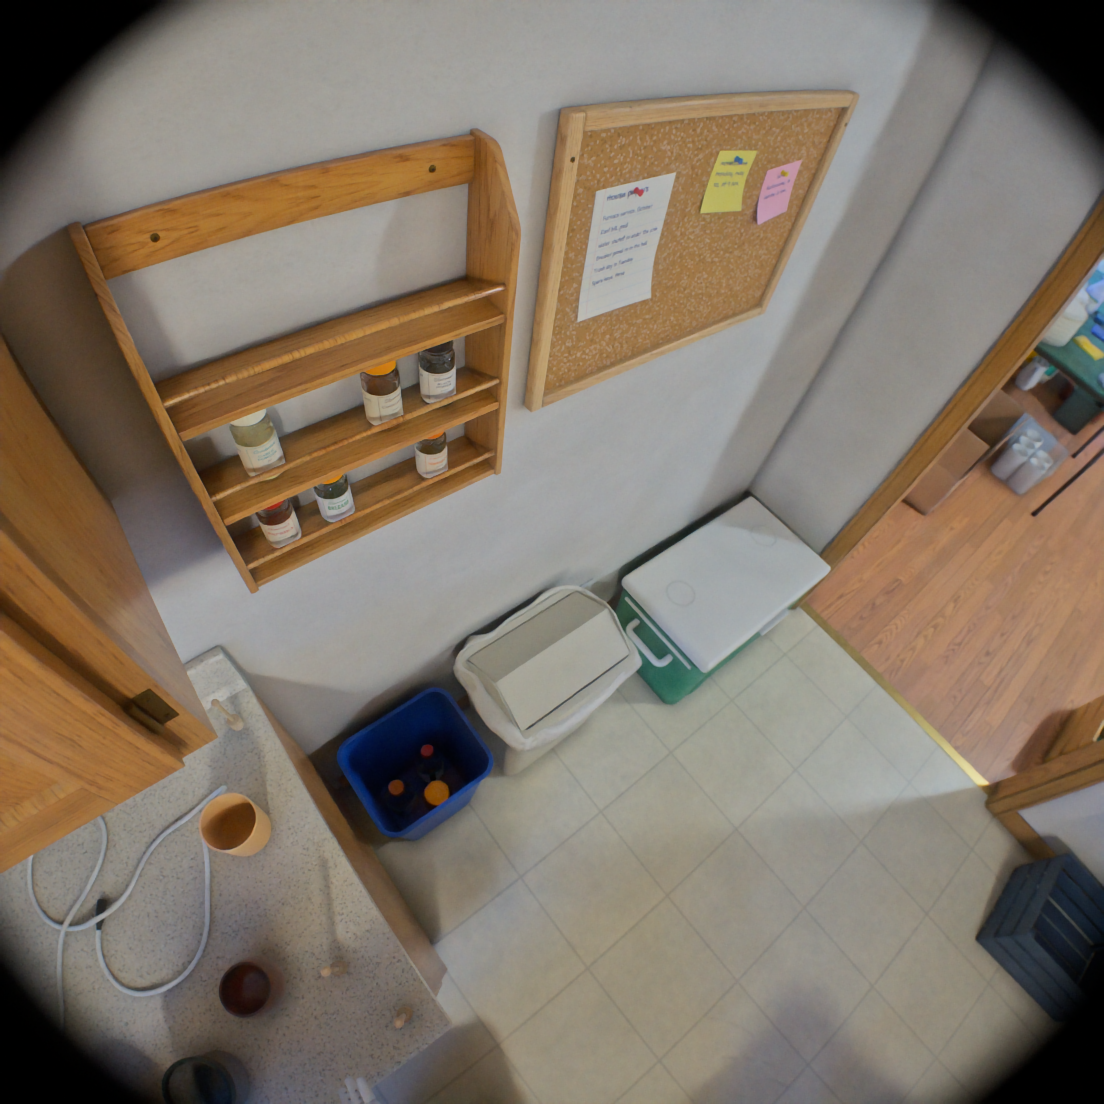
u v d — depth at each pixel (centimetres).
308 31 40.2
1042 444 319.4
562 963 155.5
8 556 24.6
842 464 183.5
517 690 135.9
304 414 68.7
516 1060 140.9
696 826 180.9
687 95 68.0
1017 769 204.4
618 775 186.6
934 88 98.6
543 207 68.4
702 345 117.7
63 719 31.5
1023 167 108.4
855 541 191.6
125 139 37.8
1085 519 289.0
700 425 147.0
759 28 65.8
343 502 75.1
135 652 36.8
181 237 45.0
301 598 94.5
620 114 61.9
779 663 216.7
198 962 73.5
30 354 44.1
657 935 162.3
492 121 56.0
